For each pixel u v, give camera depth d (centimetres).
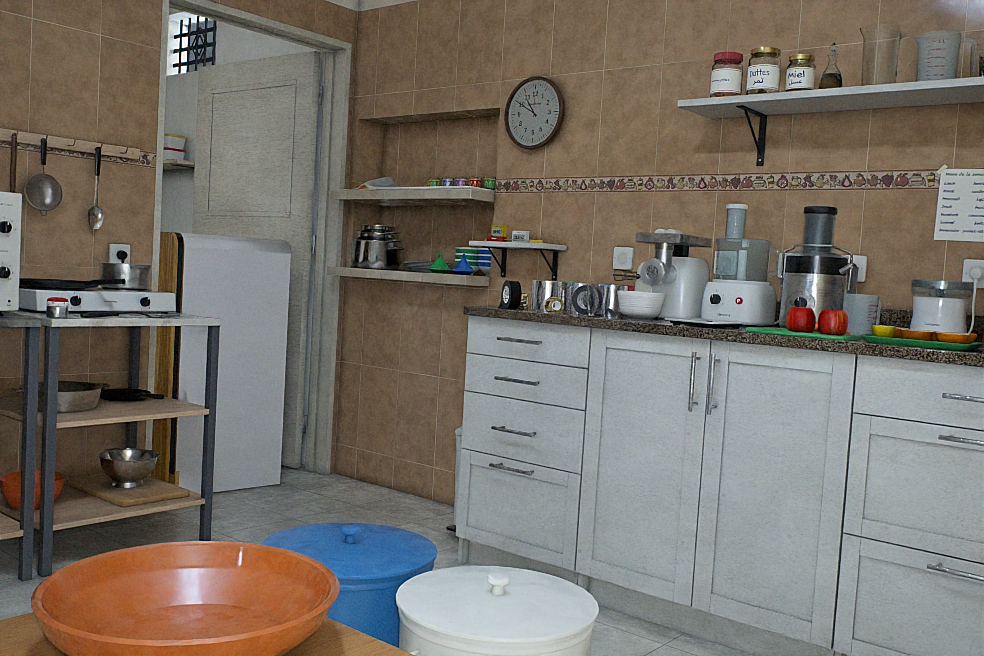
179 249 378.4
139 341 359.2
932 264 276.9
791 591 245.4
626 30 343.5
